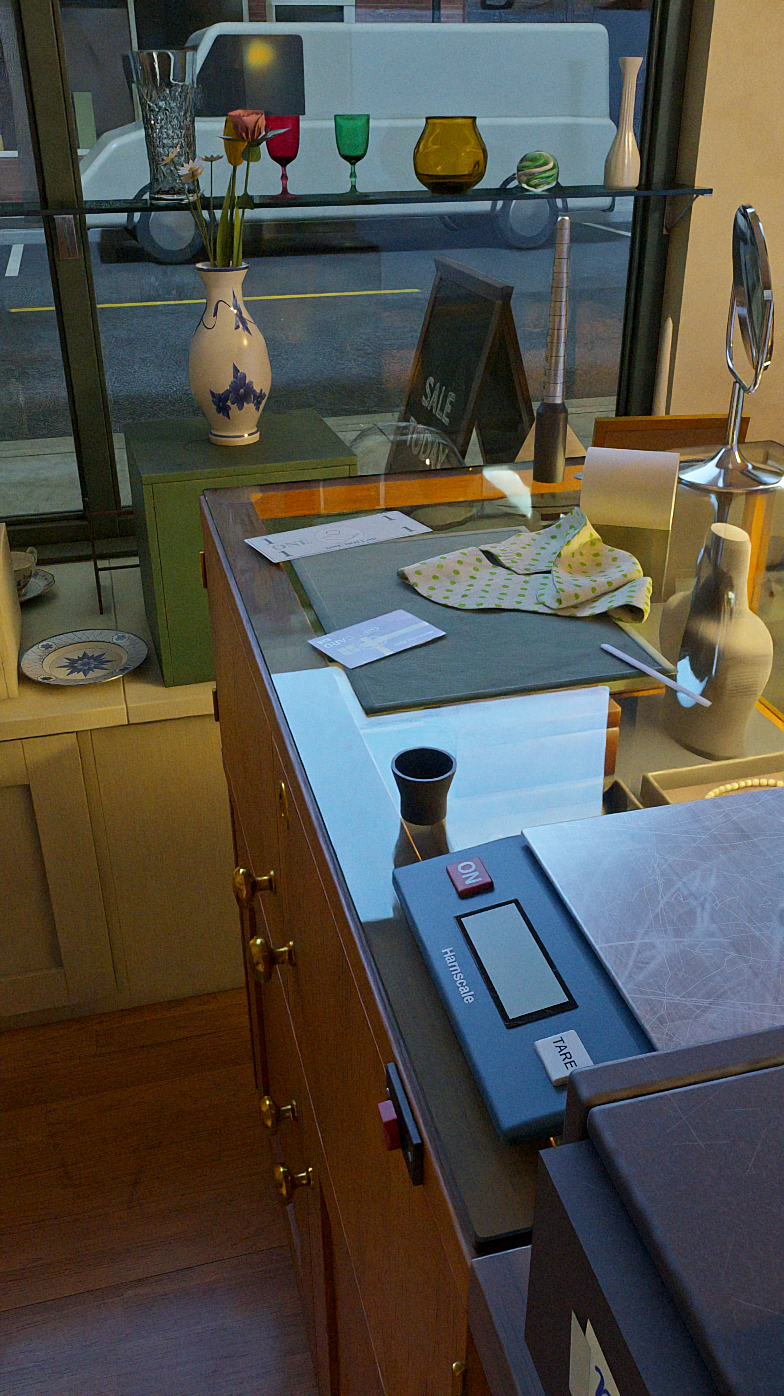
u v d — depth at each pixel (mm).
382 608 872
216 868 1702
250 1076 1657
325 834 620
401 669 781
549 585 893
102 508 2007
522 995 478
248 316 1472
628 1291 274
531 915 521
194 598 1505
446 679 768
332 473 1481
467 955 505
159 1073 1663
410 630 830
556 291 1067
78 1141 1557
